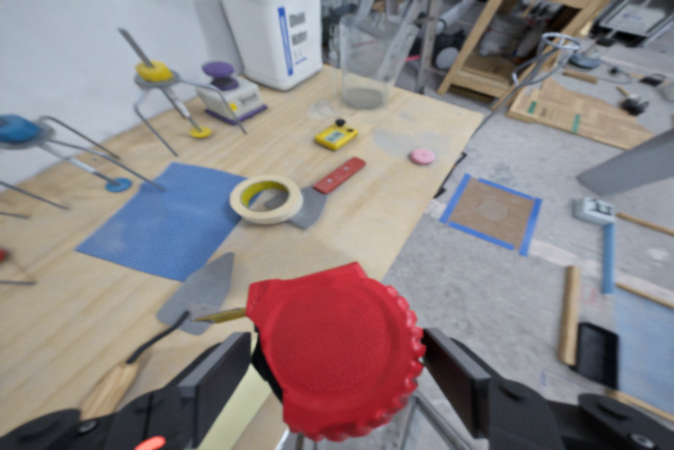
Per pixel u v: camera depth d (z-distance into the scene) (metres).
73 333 0.269
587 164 1.662
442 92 1.962
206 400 0.063
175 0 0.392
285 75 0.511
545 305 1.099
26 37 0.294
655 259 1.284
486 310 1.065
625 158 1.306
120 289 0.297
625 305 1.130
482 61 1.908
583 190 1.521
